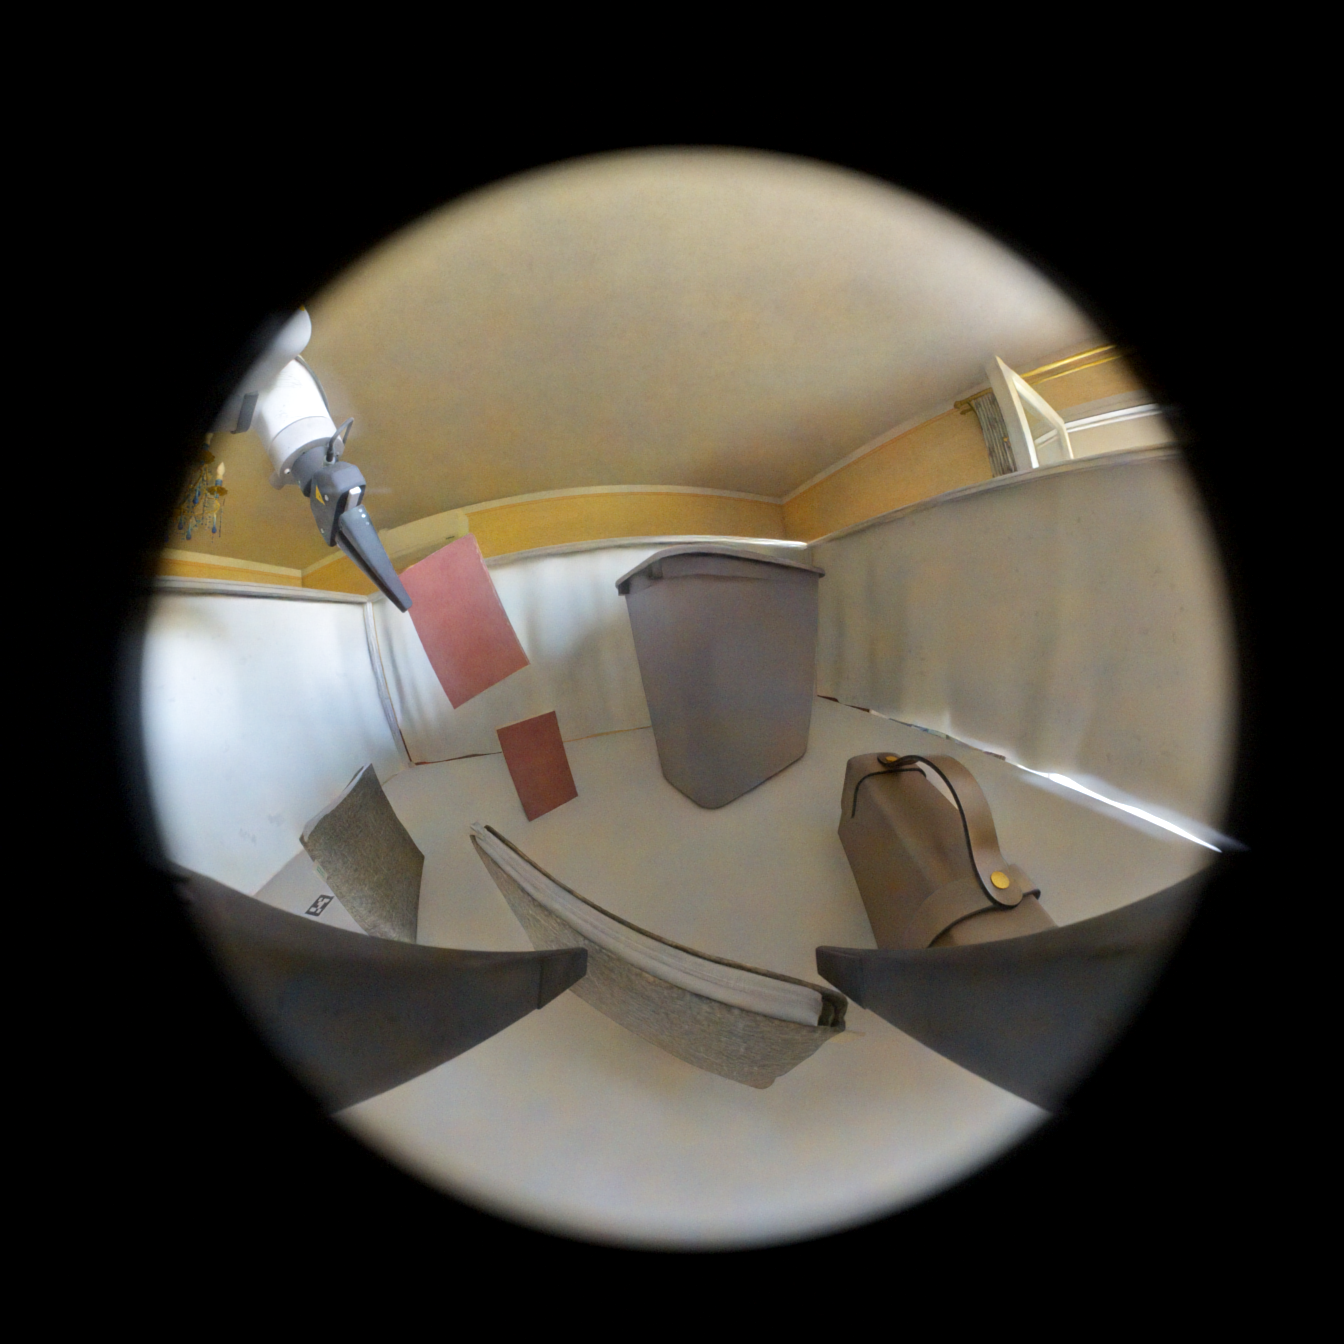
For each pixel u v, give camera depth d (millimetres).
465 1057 68
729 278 311
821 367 702
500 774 569
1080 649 192
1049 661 247
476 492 1388
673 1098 71
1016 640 310
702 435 1335
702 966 64
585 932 81
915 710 585
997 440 479
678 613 304
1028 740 298
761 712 397
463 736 685
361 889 119
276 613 190
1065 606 201
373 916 118
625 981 72
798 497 2104
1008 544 274
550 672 714
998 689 360
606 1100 66
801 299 363
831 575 798
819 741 597
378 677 518
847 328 448
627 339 570
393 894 160
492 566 602
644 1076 86
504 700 710
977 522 320
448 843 321
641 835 364
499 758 665
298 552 757
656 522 2047
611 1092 73
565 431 1094
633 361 697
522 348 480
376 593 466
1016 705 328
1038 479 166
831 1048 90
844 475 1555
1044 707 263
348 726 405
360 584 1282
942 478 915
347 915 138
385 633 534
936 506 395
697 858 313
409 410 498
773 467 1741
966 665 433
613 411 1019
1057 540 182
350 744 404
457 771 586
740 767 396
